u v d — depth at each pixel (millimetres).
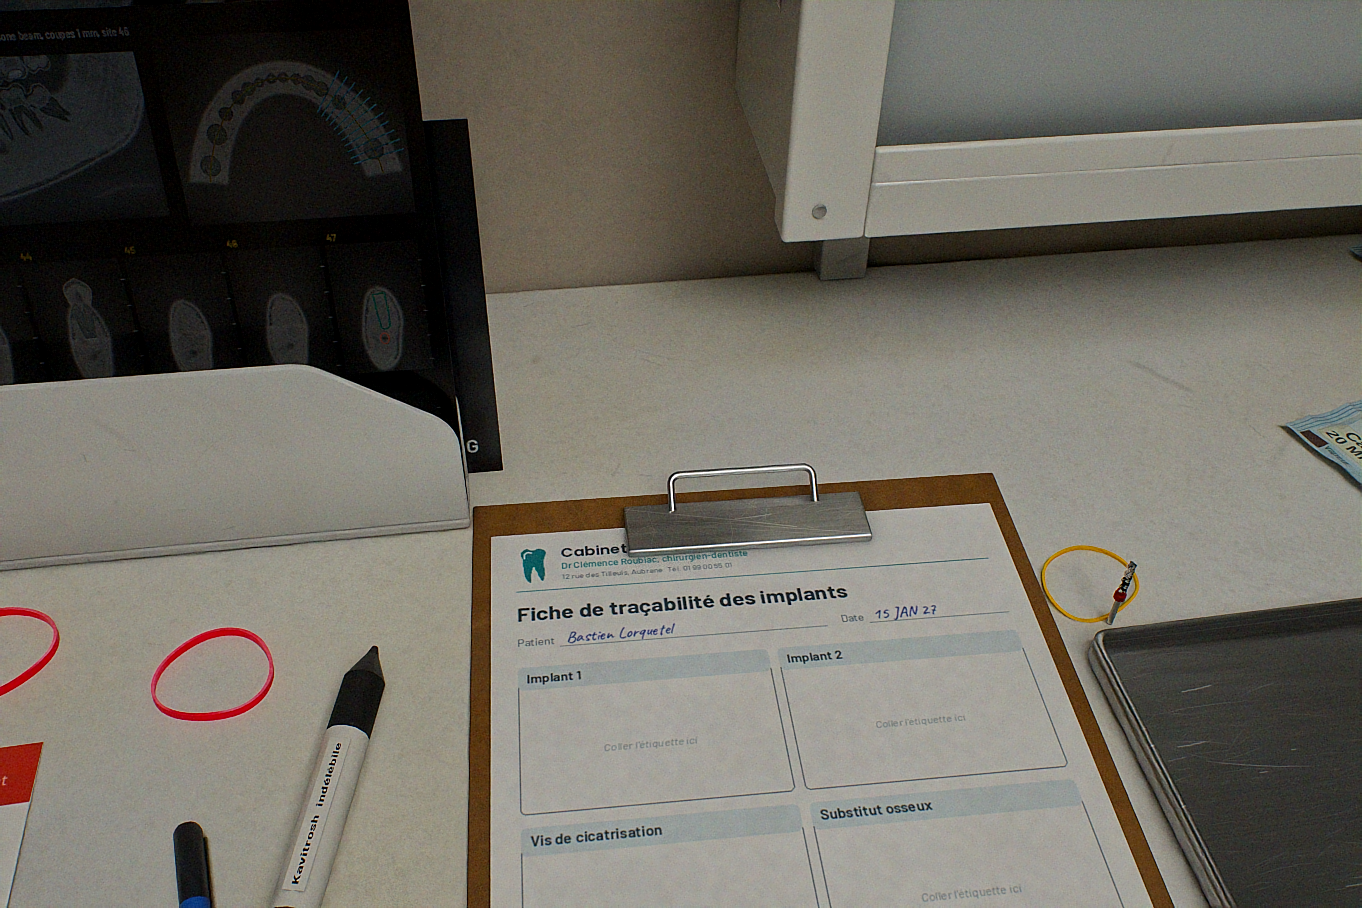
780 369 600
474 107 576
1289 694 463
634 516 515
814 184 482
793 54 451
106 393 443
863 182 485
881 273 661
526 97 577
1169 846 420
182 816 420
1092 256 677
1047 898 401
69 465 463
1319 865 413
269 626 479
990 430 571
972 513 527
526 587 491
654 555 504
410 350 476
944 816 422
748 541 507
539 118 585
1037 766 437
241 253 448
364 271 458
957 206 499
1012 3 458
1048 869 408
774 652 471
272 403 457
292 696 456
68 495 472
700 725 446
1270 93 501
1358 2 479
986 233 669
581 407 577
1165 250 683
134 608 484
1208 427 576
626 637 474
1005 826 419
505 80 570
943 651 473
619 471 546
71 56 408
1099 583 505
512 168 601
